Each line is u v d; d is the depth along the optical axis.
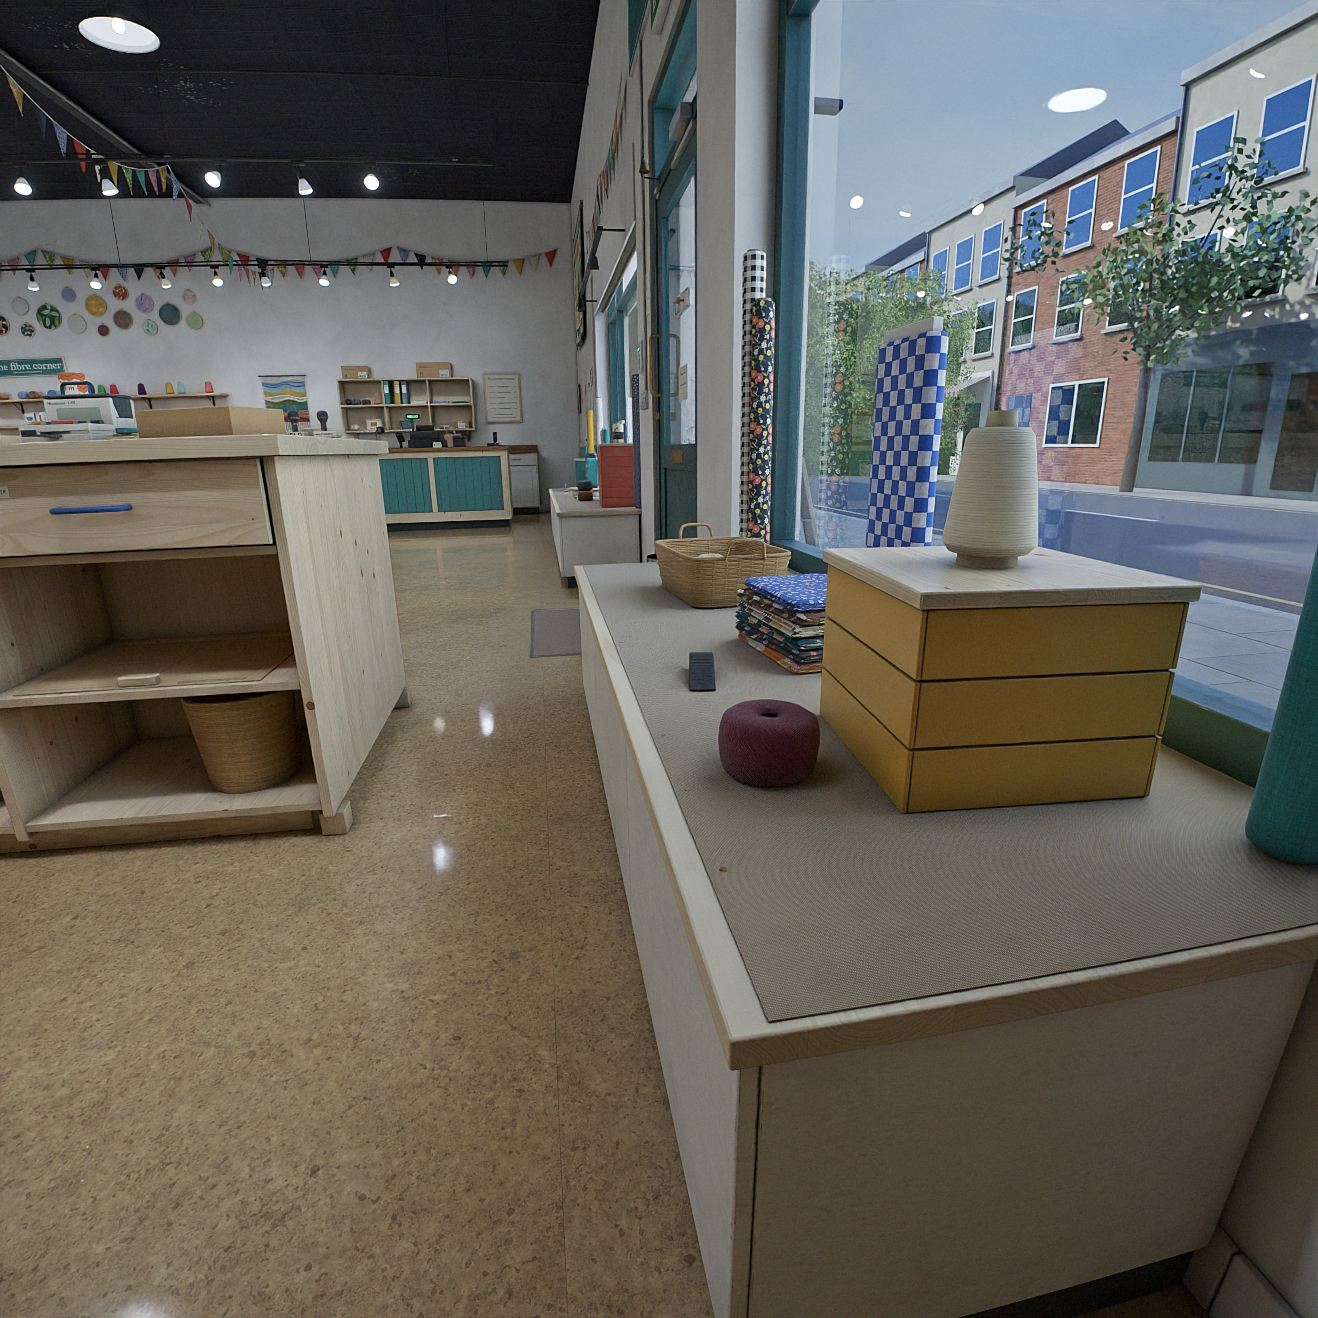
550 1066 1.007
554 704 2.476
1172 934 0.530
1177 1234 0.650
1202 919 0.545
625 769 1.137
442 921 1.330
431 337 9.471
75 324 8.670
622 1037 1.058
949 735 0.697
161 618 1.876
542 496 10.337
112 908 1.363
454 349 9.564
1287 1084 0.604
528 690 2.625
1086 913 0.558
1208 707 0.812
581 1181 0.841
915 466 1.205
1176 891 0.582
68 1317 0.681
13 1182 0.819
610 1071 0.998
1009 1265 0.612
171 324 8.869
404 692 2.446
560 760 2.027
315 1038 1.056
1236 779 0.778
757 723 0.773
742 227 2.121
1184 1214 0.641
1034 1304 0.658
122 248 8.535
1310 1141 0.583
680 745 0.900
